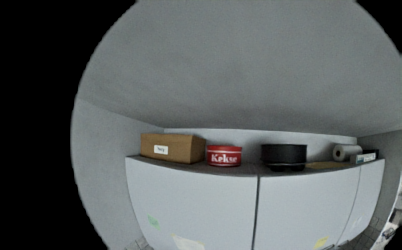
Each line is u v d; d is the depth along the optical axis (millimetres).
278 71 138
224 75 155
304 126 472
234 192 288
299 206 284
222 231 271
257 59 118
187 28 58
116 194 185
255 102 260
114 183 192
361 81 93
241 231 273
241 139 632
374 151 370
